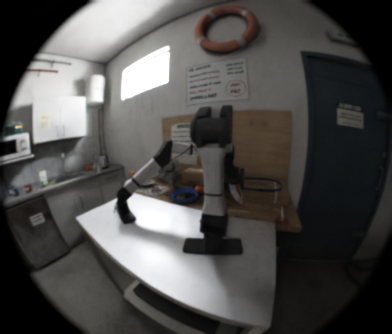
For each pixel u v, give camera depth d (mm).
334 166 821
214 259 366
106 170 1701
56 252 884
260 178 1028
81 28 673
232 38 888
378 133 525
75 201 1256
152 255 376
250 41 812
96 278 874
